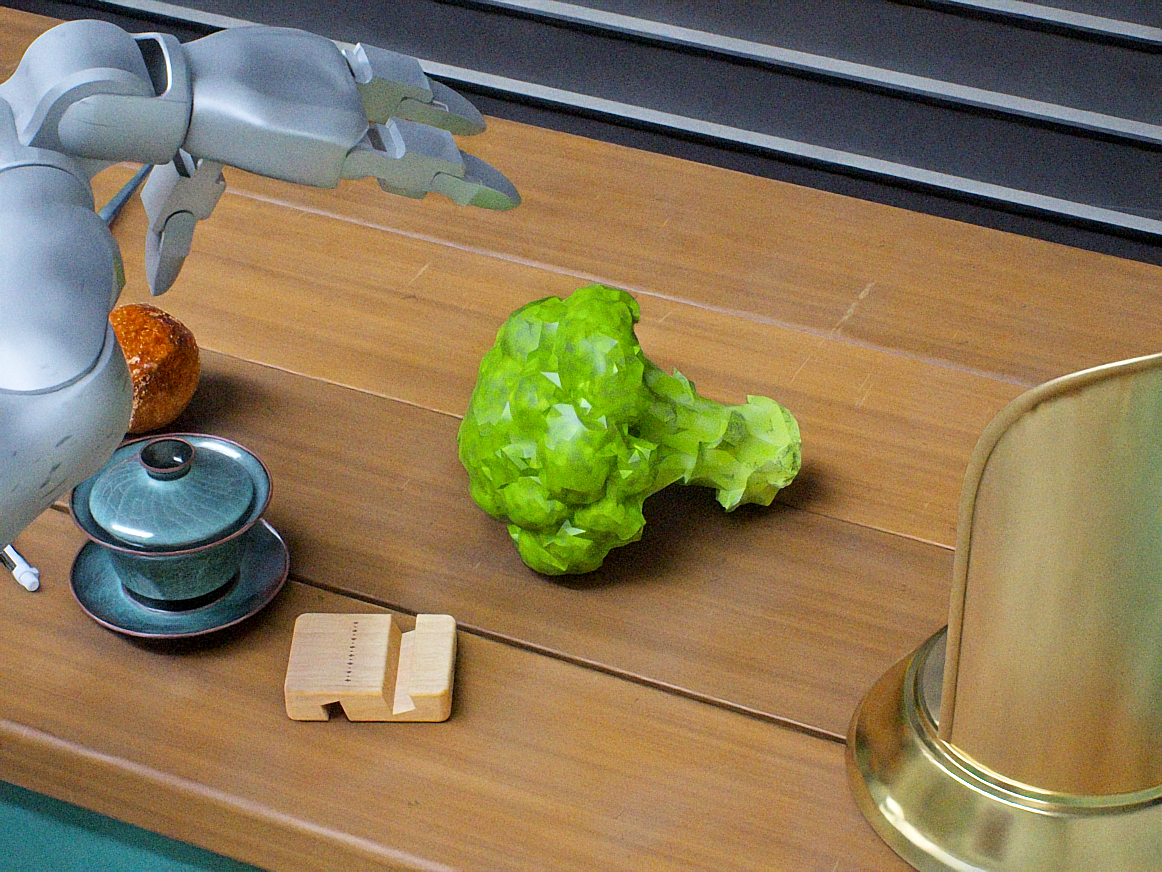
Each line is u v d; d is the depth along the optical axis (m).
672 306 1.584
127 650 1.331
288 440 1.476
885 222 1.662
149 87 1.212
